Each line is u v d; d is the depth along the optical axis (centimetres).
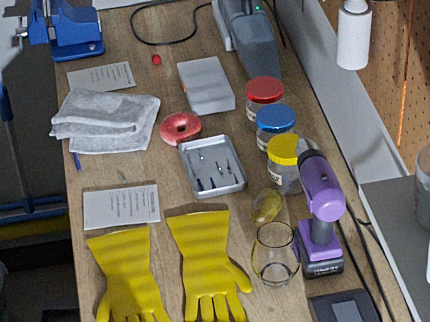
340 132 195.4
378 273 169.4
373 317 156.0
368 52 157.6
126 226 181.9
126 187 190.5
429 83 130.4
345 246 175.0
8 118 252.2
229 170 192.8
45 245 293.5
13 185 276.2
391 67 146.4
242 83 215.8
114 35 234.0
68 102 208.5
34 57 249.9
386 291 166.1
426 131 135.0
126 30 235.5
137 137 200.0
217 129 203.4
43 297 289.0
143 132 200.7
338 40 152.3
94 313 165.5
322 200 155.0
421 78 133.4
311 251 165.4
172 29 234.7
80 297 168.5
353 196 185.3
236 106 209.3
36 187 278.4
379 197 117.5
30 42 226.4
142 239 178.1
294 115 189.9
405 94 141.8
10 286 293.1
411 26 133.9
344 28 149.5
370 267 170.7
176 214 183.8
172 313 164.7
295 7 218.3
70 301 279.1
